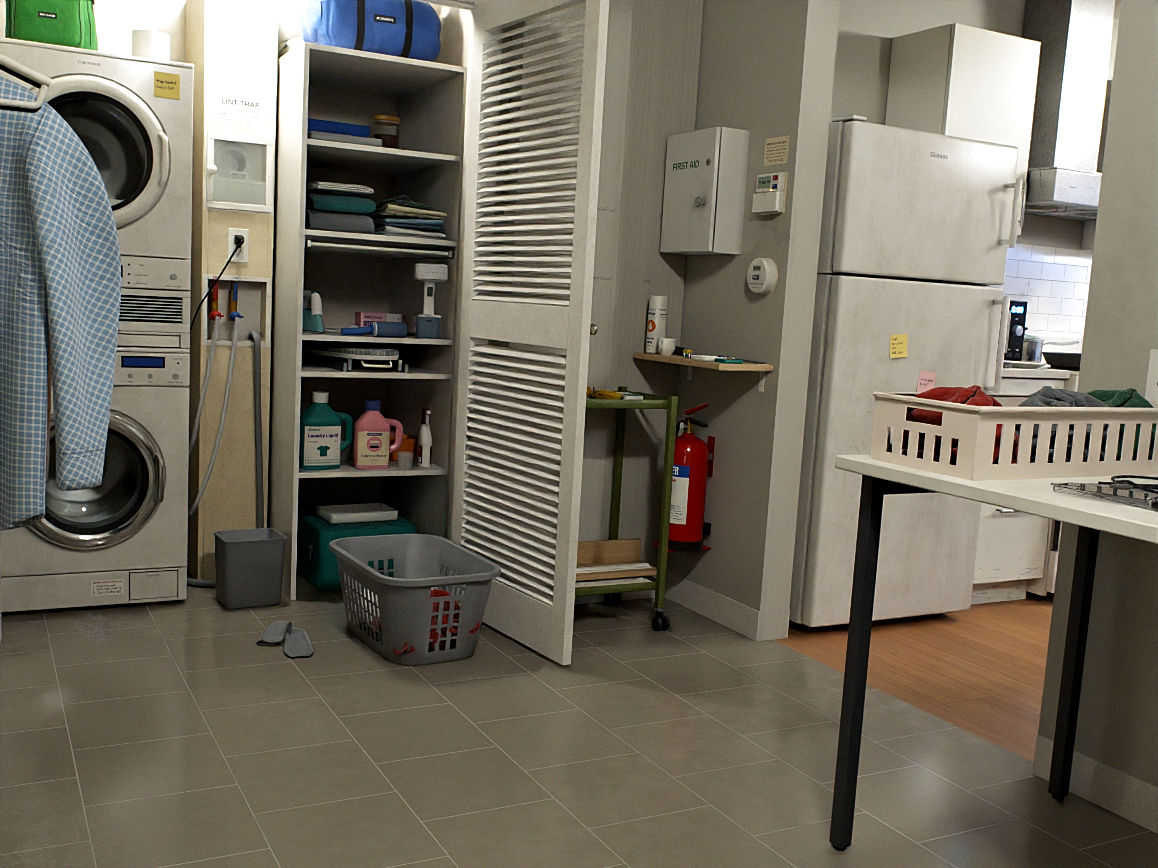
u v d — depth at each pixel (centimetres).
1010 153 385.5
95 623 348.6
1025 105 438.3
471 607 330.0
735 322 378.3
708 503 393.4
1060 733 257.6
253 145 398.8
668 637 368.2
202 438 394.0
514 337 347.4
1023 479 202.2
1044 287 504.5
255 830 223.3
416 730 278.6
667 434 367.9
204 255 385.8
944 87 421.0
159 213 353.5
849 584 378.8
